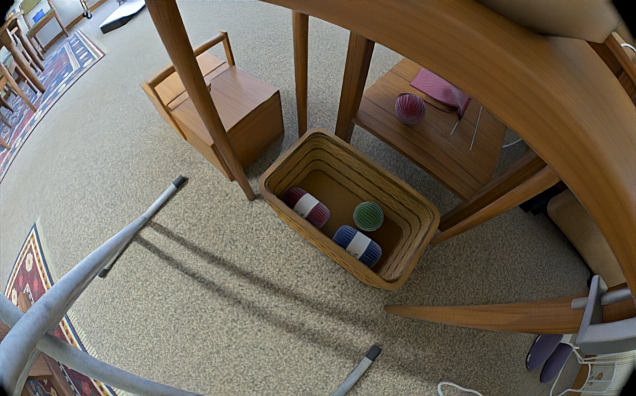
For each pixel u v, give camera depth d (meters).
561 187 0.471
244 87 0.549
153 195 0.625
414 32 0.054
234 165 0.454
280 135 0.698
